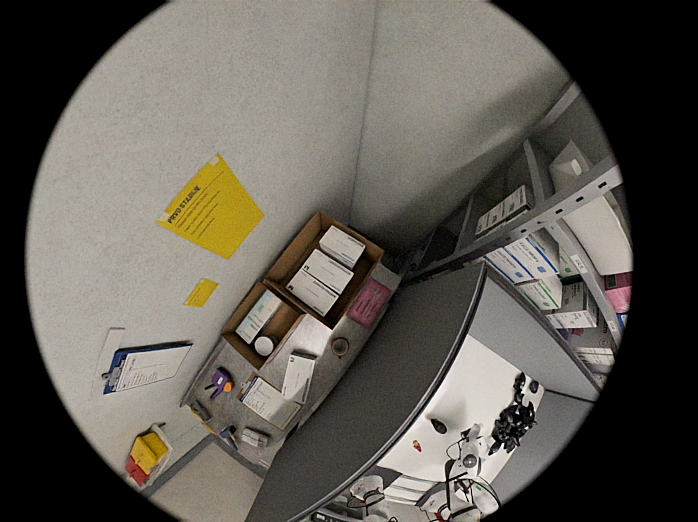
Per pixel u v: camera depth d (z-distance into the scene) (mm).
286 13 137
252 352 694
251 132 326
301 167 583
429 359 314
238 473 809
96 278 155
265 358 723
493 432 535
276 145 419
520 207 315
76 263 111
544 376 454
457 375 728
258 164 412
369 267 887
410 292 714
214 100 204
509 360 667
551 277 304
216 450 935
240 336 751
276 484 308
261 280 843
